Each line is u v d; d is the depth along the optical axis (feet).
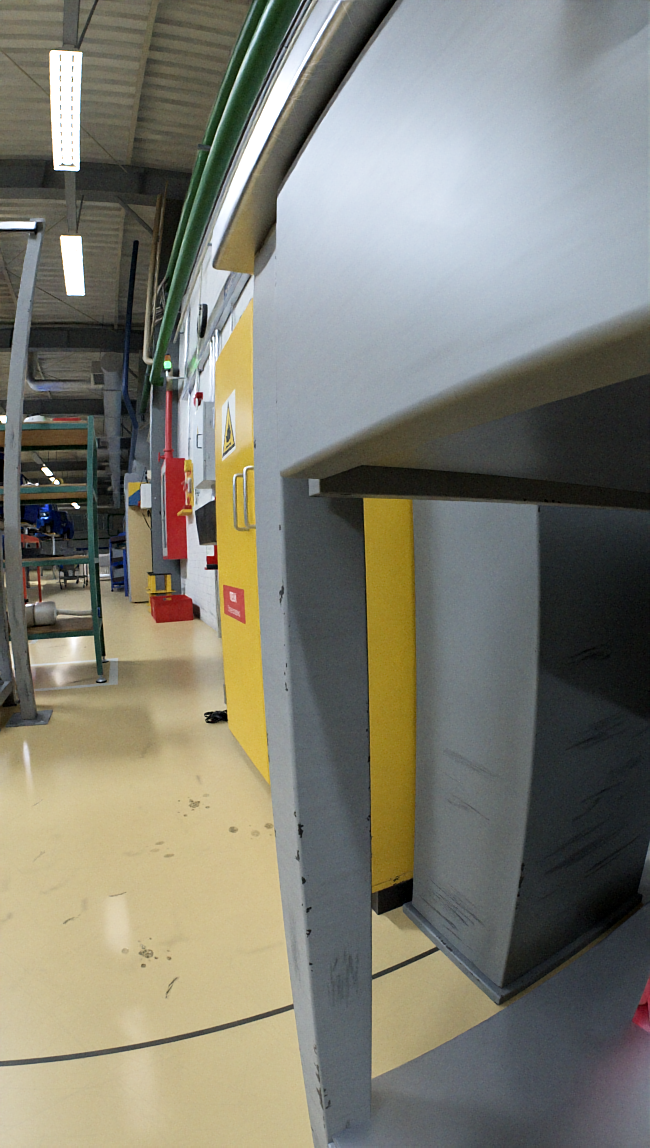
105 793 3.866
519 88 0.179
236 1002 1.757
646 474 0.620
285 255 0.517
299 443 0.498
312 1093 0.770
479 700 1.909
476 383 0.254
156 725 5.710
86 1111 1.048
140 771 4.376
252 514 3.595
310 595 0.666
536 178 0.187
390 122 0.292
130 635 12.534
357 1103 0.751
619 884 2.062
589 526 1.726
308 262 0.454
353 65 0.331
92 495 7.550
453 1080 0.872
